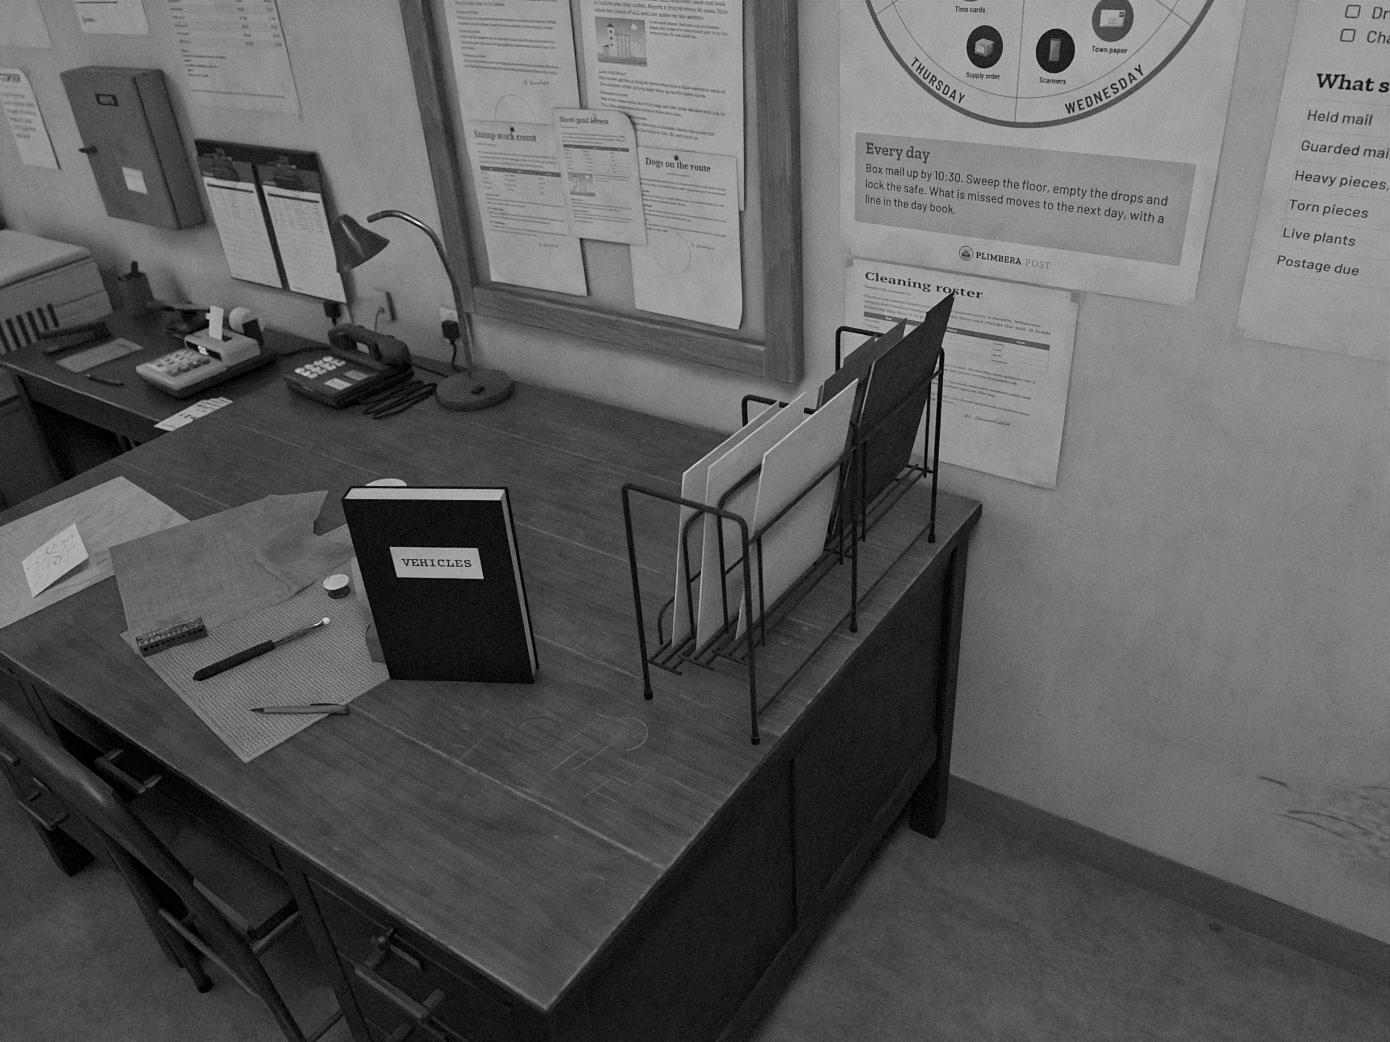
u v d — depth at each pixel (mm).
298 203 2529
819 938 2043
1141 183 1476
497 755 1399
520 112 2021
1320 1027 1818
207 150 2645
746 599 1264
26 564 1856
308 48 2293
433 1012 1250
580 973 1125
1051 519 1816
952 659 1985
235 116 2549
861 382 1503
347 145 2371
